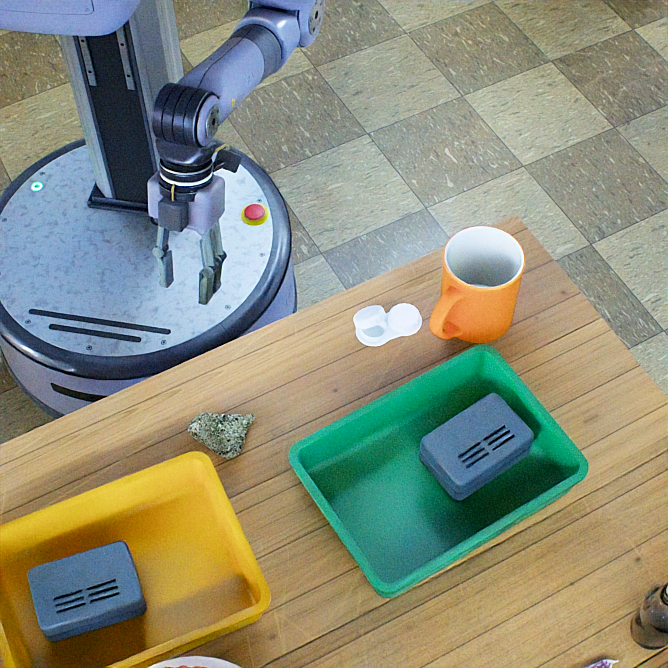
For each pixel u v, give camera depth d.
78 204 1.933
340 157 2.335
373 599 1.023
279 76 2.476
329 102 2.427
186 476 1.073
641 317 2.096
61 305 1.813
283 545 1.055
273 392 1.150
